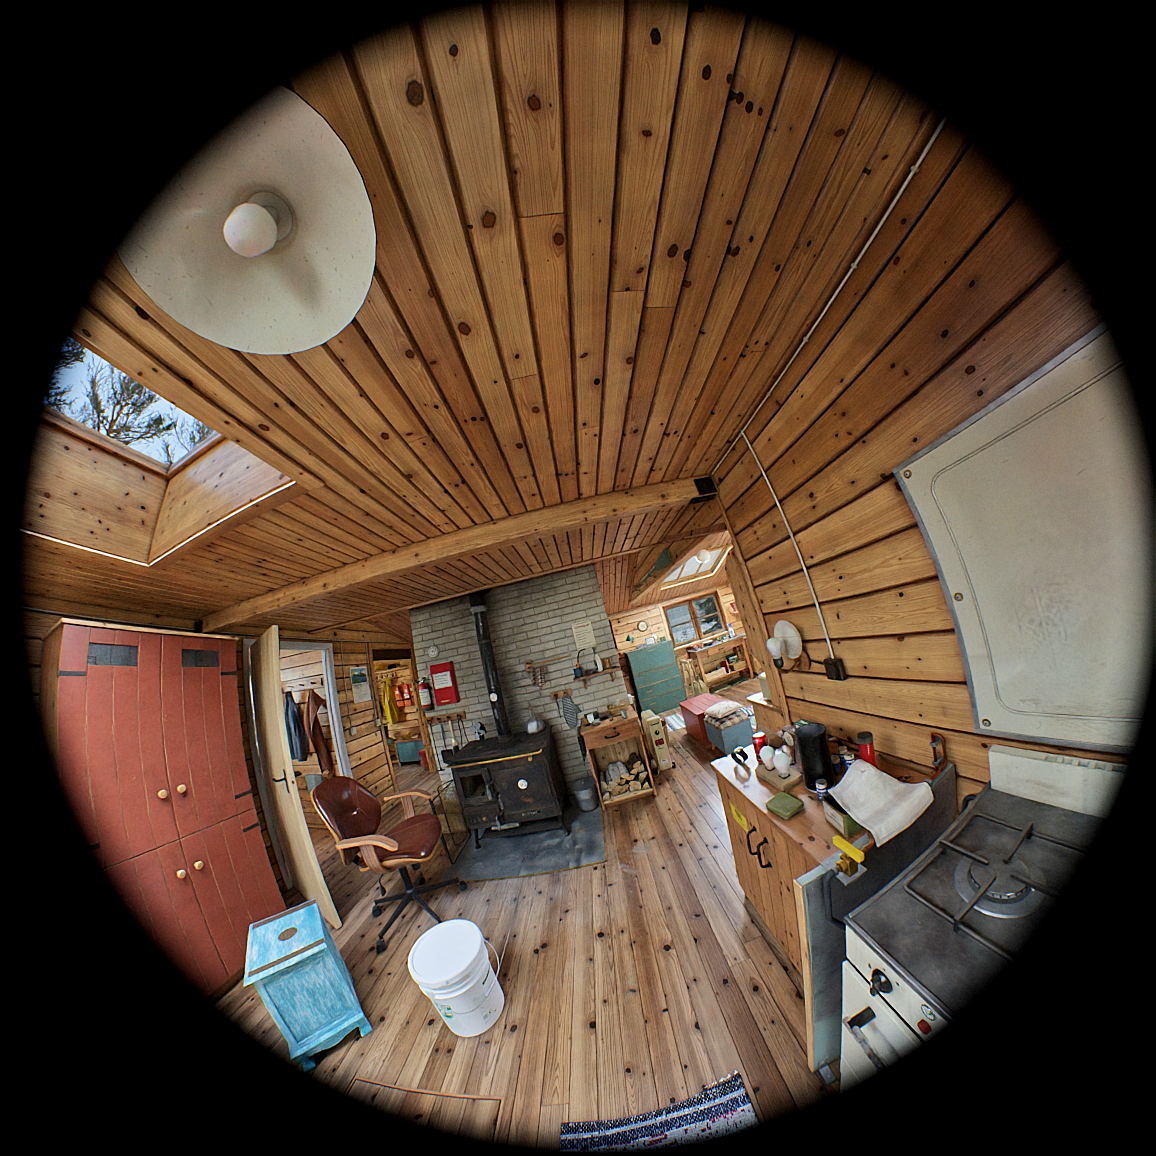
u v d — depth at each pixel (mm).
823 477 745
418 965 521
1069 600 178
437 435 724
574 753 2502
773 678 1266
